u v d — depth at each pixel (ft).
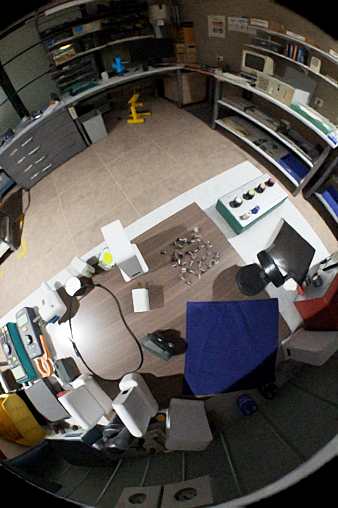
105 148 5.678
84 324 1.085
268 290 1.055
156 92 6.782
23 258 4.376
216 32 2.483
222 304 1.052
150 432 0.723
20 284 4.071
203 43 3.504
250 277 1.028
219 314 1.031
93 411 0.662
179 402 0.810
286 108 2.453
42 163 5.030
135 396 0.731
